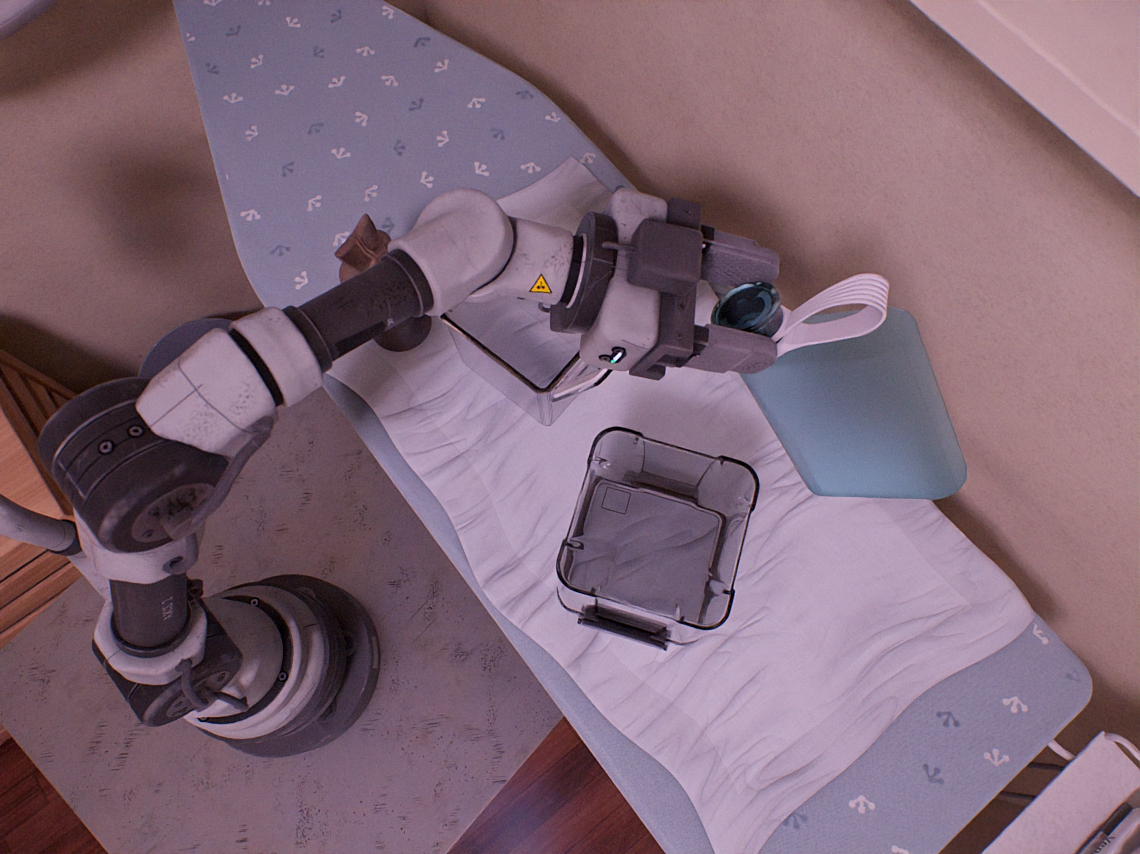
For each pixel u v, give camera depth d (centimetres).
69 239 119.1
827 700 66.1
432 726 81.7
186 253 136.5
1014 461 75.6
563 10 93.2
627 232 44.5
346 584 86.2
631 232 44.6
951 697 66.3
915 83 58.1
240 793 79.6
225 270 146.0
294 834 78.5
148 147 115.5
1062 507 73.9
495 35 113.0
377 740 81.3
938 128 58.9
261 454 90.8
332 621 76.8
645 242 42.2
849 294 44.6
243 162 82.6
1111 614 77.8
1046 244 57.3
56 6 92.9
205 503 36.4
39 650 83.9
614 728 65.4
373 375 74.9
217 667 55.3
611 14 85.4
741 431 73.4
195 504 37.8
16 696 82.4
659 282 43.0
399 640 84.4
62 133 105.4
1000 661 67.3
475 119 84.4
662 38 80.4
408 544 87.6
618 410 74.0
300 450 90.9
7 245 113.1
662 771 64.4
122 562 39.5
